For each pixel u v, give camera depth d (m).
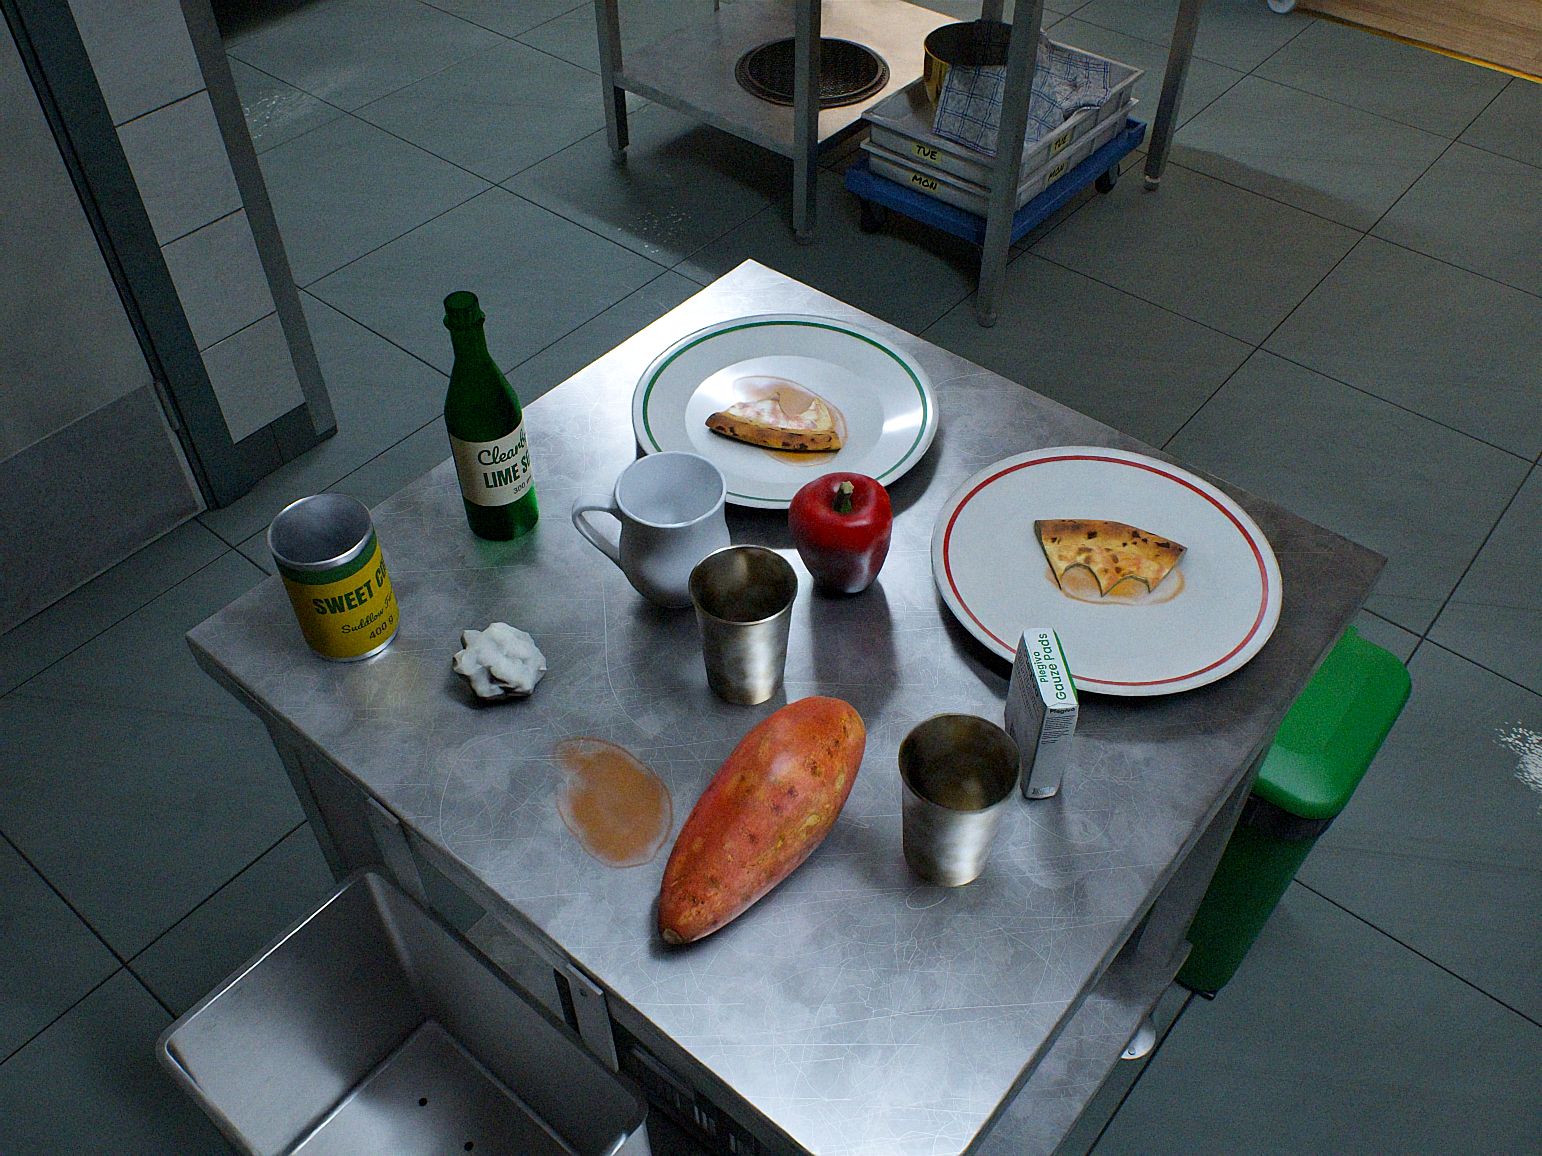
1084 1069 1.474
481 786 0.952
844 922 0.878
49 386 2.056
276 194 3.171
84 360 2.082
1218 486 1.172
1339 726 1.456
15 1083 1.683
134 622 2.225
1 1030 1.731
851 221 3.089
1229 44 3.735
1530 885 1.883
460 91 3.532
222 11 3.881
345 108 3.469
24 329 1.982
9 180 1.865
